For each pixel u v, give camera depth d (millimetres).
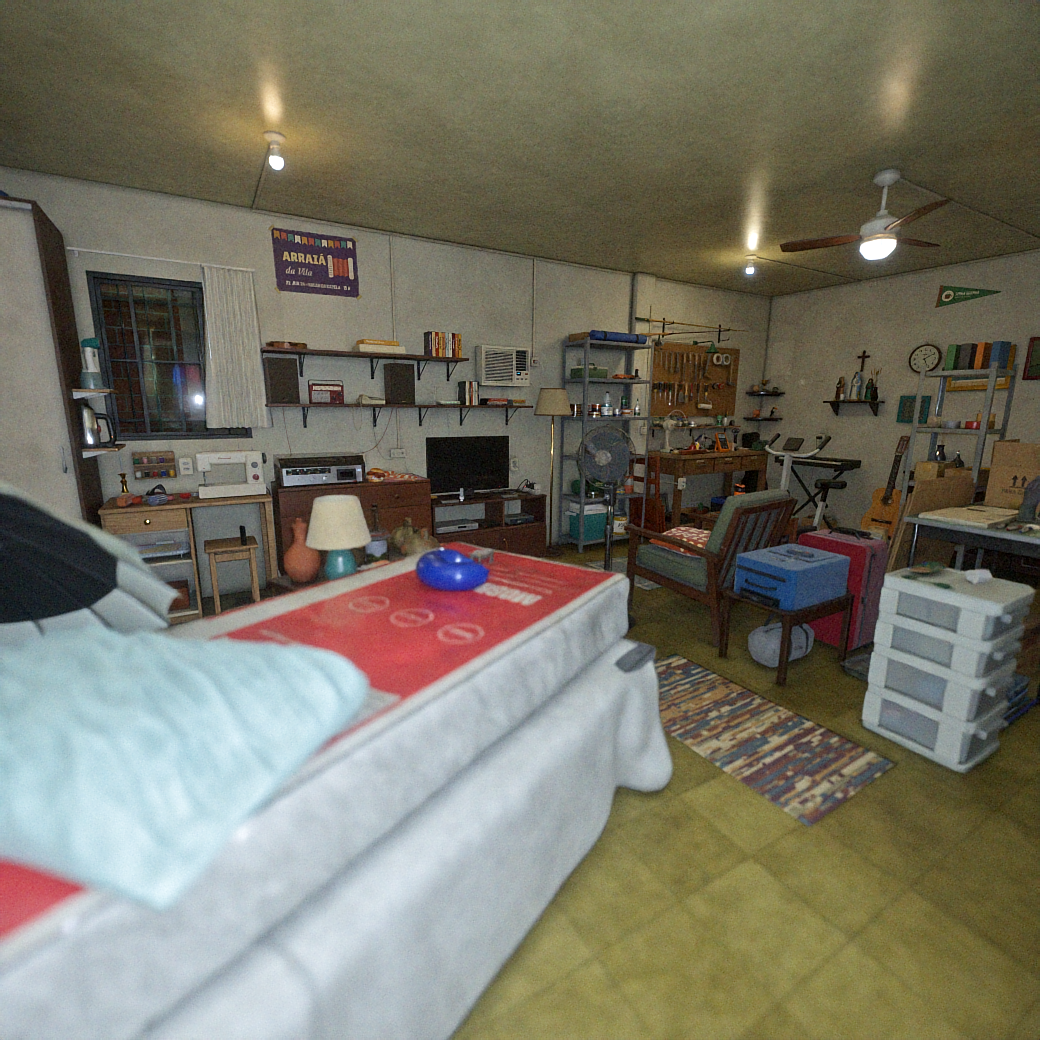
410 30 1829
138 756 785
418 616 1656
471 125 2449
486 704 1323
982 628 1920
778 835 1728
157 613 1572
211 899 795
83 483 2898
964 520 2671
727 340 5987
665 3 1696
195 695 943
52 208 3042
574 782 1505
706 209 3472
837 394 5604
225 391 3578
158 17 1777
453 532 4224
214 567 3375
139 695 908
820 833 1737
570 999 1246
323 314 3852
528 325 4699
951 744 2039
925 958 1346
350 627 1570
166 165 2890
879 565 2929
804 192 3183
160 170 2954
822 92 2169
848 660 2826
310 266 3753
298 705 975
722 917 1449
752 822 1781
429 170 2925
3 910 686
